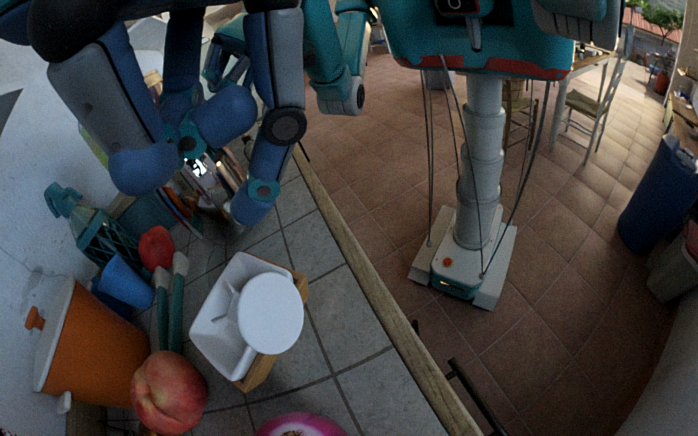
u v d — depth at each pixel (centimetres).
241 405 15.0
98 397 9.1
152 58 86.0
